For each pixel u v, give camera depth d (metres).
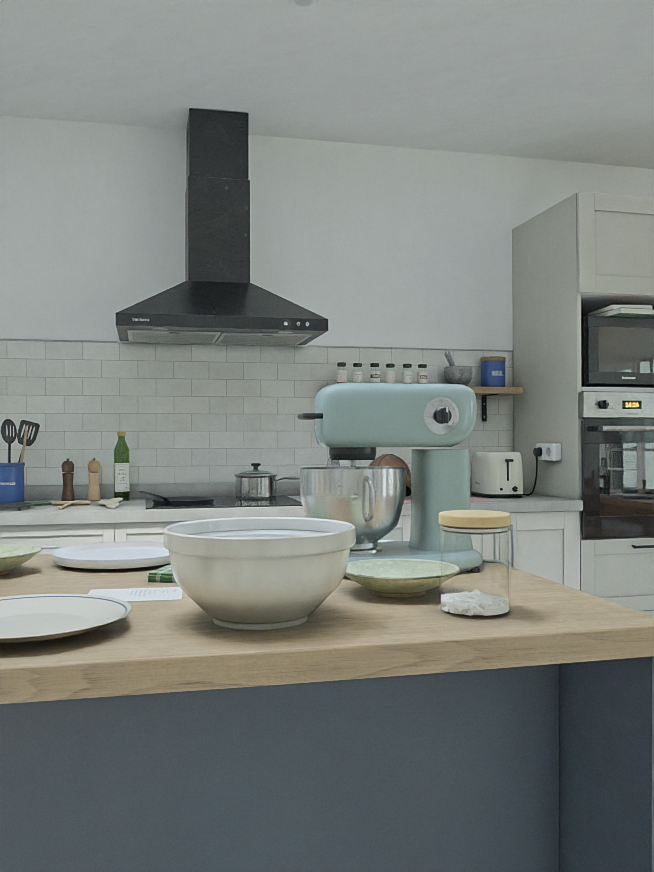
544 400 3.464
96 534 2.770
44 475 3.290
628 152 3.716
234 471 3.466
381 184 3.626
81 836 1.119
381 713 1.218
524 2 2.431
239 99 3.128
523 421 3.659
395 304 3.640
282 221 3.524
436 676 1.238
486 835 1.257
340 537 1.013
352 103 3.170
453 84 3.001
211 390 3.444
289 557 0.968
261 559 0.962
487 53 2.758
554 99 3.134
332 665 0.932
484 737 1.256
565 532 3.163
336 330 3.578
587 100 3.143
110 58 2.780
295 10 2.476
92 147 3.342
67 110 3.218
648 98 3.122
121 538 2.781
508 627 1.027
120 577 1.417
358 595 1.245
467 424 1.500
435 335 3.683
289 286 3.530
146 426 3.383
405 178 3.652
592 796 1.191
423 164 3.672
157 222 3.402
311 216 3.553
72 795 1.116
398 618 1.083
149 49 2.719
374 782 1.216
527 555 3.135
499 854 1.262
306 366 3.538
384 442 1.460
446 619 1.075
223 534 1.186
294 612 1.015
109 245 3.358
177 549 0.997
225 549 0.958
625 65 2.844
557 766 1.285
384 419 1.456
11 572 1.472
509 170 3.768
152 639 0.973
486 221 3.741
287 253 3.528
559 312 3.334
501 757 1.263
